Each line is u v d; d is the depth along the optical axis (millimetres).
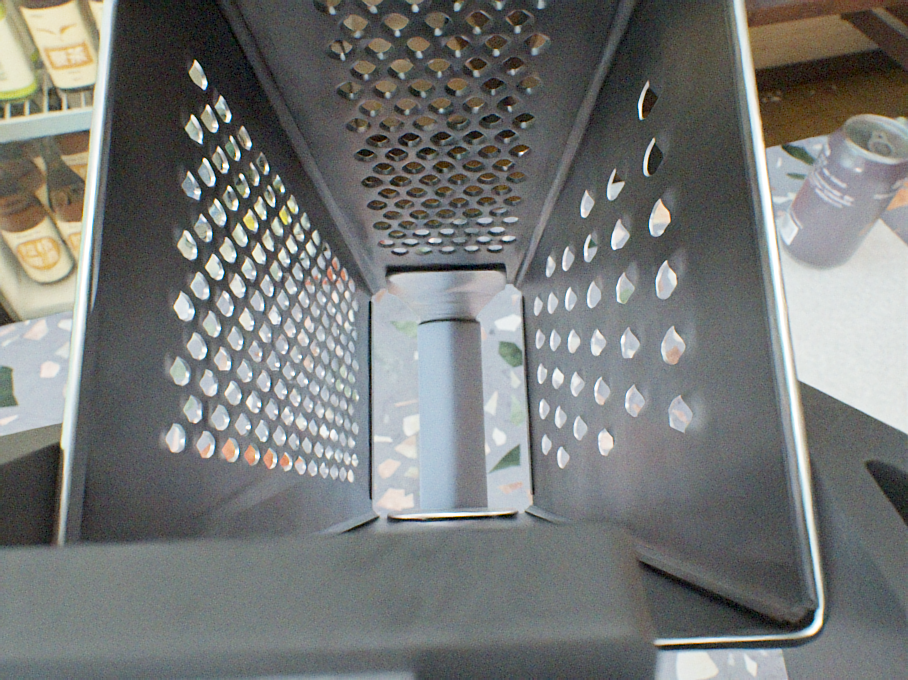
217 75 124
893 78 2288
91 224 83
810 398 87
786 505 80
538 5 130
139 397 93
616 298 141
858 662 70
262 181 144
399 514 223
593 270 159
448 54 141
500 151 175
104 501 84
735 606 87
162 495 97
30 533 74
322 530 172
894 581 64
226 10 126
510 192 194
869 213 566
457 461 284
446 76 148
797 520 77
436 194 194
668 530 116
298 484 158
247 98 138
